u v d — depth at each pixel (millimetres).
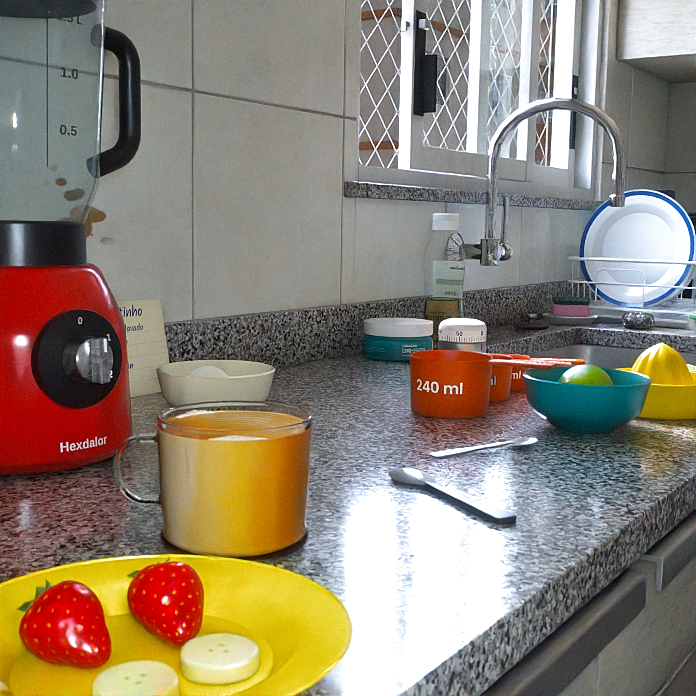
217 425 559
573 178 2212
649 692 782
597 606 569
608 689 692
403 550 558
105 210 1014
